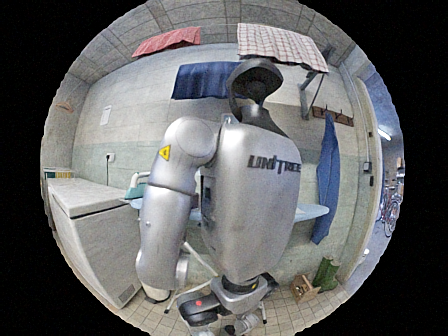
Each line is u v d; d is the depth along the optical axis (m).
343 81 0.791
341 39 0.341
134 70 0.988
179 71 0.703
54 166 0.679
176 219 0.130
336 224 0.774
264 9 0.426
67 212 0.251
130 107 0.962
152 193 0.130
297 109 0.839
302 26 0.485
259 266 0.196
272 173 0.186
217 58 0.907
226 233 0.165
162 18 0.504
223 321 0.457
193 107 0.902
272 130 0.205
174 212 0.131
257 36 0.366
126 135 0.954
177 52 0.950
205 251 0.860
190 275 0.862
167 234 0.121
